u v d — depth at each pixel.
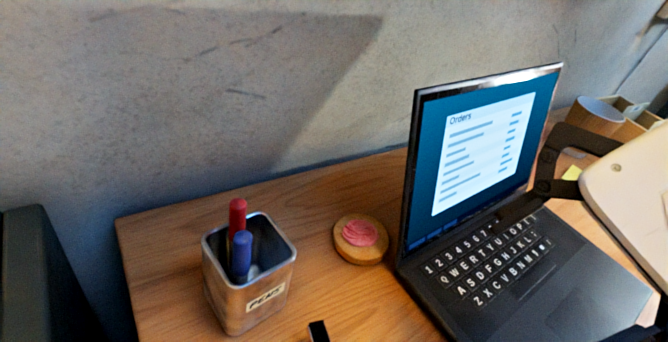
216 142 0.450
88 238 0.438
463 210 0.496
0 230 0.318
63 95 0.323
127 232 0.409
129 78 0.345
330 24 0.430
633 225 0.203
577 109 0.758
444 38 0.561
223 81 0.401
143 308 0.351
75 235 0.425
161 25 0.330
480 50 0.636
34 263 0.302
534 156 0.593
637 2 0.867
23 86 0.303
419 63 0.567
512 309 0.433
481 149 0.466
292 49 0.423
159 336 0.336
